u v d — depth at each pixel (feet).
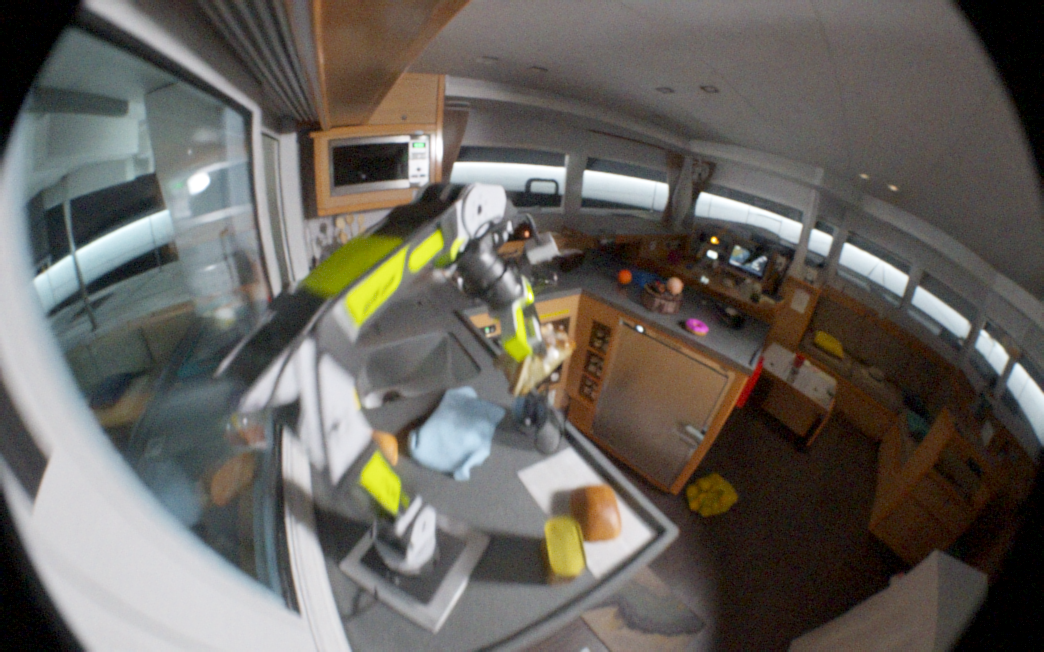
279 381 0.509
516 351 1.201
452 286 4.864
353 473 0.739
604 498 1.720
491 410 2.565
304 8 0.512
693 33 1.890
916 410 3.660
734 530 3.953
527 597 1.265
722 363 3.535
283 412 0.609
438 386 3.678
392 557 1.162
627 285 5.452
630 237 8.278
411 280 0.821
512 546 1.547
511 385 1.497
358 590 1.154
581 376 5.653
